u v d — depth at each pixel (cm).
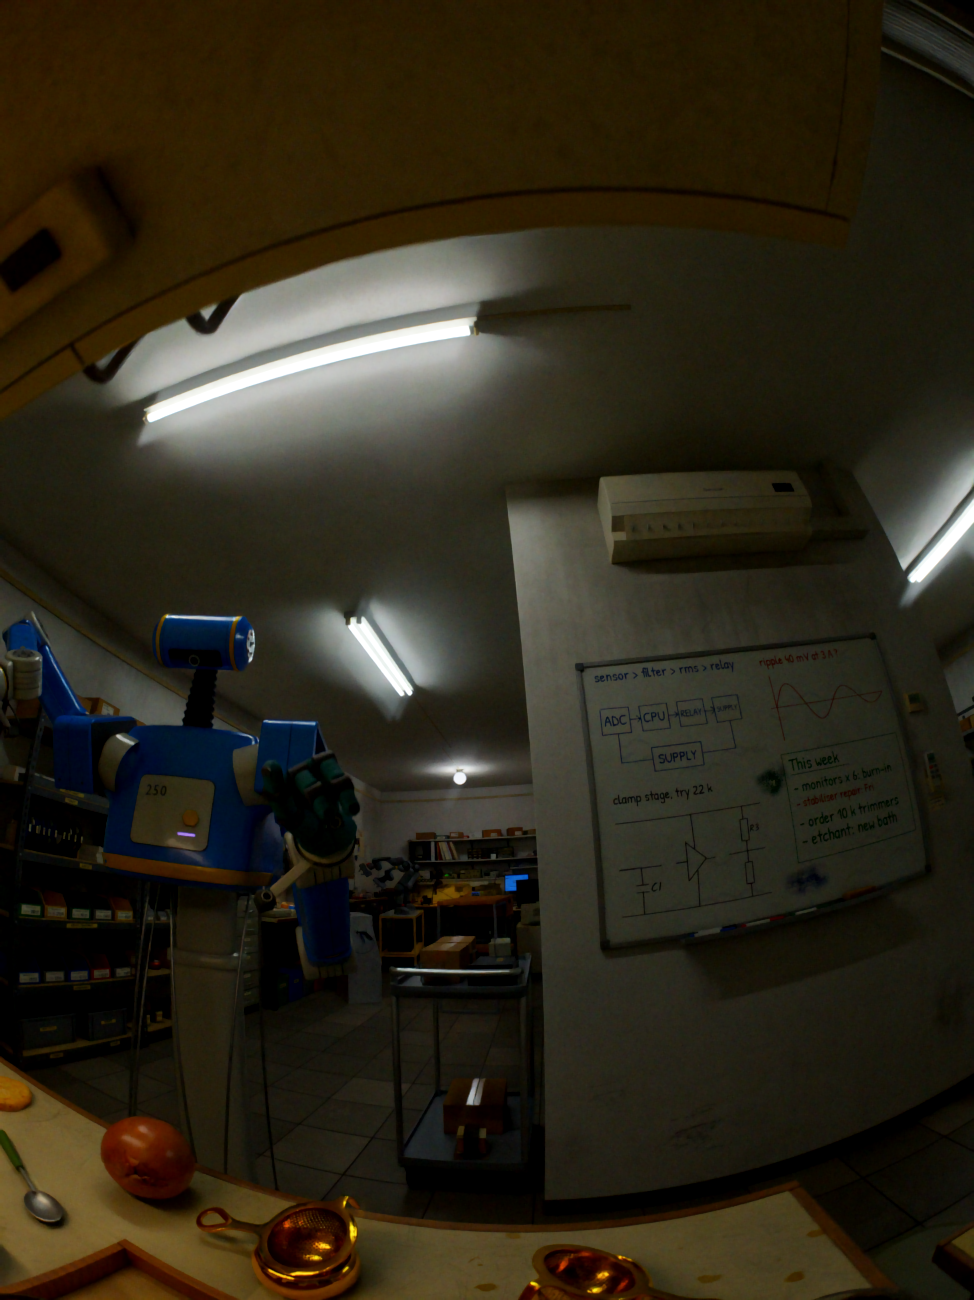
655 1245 14.9
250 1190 21.9
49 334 16.3
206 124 9.7
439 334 128.5
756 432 165.8
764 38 5.6
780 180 11.3
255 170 12.1
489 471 193.5
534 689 160.5
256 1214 18.9
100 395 137.8
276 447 175.3
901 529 209.2
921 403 132.7
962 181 46.3
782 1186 16.8
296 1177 102.2
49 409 136.5
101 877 245.4
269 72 8.3
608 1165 90.4
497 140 11.9
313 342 135.4
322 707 443.5
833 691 139.0
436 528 225.9
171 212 12.9
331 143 11.6
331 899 54.4
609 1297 9.3
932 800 115.1
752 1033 101.2
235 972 83.1
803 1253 9.1
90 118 7.6
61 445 153.9
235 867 75.7
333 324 130.2
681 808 135.0
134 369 131.8
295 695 415.2
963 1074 66.5
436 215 14.9
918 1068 76.0
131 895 267.5
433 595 278.6
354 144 11.8
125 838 73.2
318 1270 12.4
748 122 9.3
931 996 86.8
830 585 155.9
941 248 71.8
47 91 5.6
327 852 44.2
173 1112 129.1
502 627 314.7
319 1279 12.0
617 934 123.1
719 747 140.2
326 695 416.1
